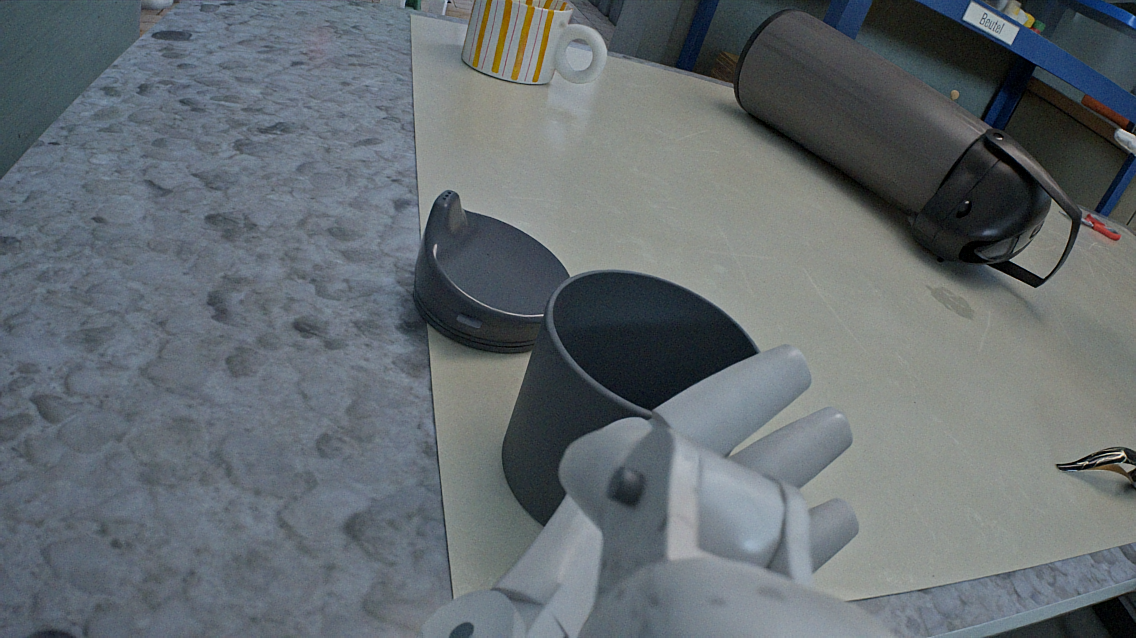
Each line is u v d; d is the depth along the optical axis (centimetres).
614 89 68.3
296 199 35.9
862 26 141.0
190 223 31.6
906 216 65.4
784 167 64.6
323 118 44.8
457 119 50.4
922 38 145.7
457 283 29.1
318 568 20.1
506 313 29.2
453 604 9.4
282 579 19.4
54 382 21.8
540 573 9.7
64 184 31.0
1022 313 55.4
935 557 27.9
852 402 35.7
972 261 55.2
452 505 23.4
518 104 56.6
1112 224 115.4
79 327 24.2
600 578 5.5
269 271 30.6
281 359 26.5
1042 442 38.7
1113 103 110.9
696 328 26.2
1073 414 43.2
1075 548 31.1
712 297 40.1
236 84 45.7
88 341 23.9
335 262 32.5
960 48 149.3
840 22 90.2
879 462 32.2
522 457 23.5
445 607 9.4
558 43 60.0
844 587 25.2
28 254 26.3
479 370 29.3
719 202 52.1
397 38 63.4
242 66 48.6
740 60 70.1
